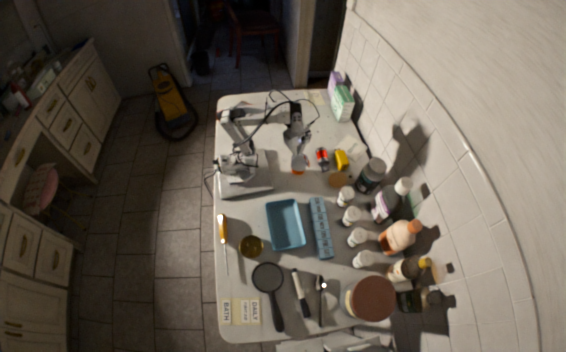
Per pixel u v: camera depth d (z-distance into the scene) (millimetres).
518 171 254
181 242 1323
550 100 173
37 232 836
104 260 1213
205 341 1015
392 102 611
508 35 214
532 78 196
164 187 1532
